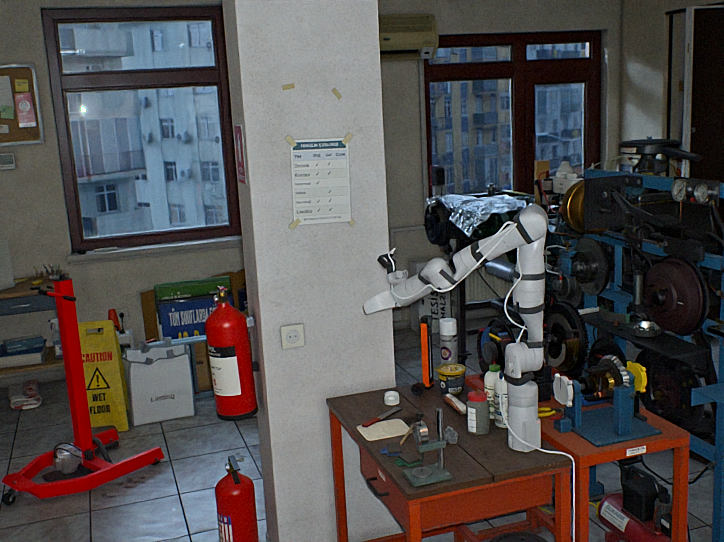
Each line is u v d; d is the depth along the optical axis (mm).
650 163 3833
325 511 3144
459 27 6081
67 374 4034
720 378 2757
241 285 5880
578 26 6389
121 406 4663
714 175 5566
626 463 3566
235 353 2974
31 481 3871
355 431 2721
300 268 2938
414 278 2508
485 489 2414
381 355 3101
